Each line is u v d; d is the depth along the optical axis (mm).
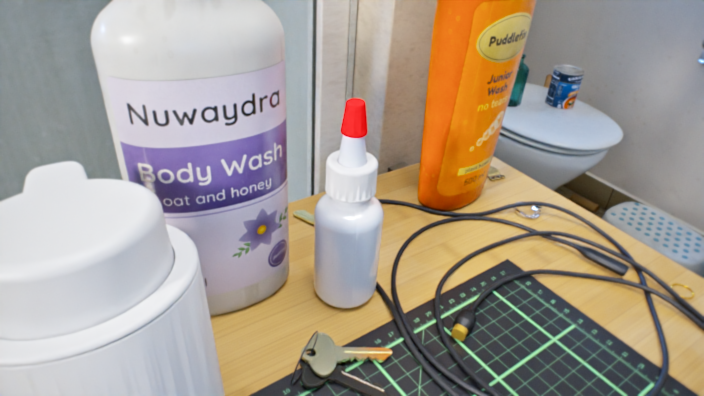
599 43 1753
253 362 277
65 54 1171
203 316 191
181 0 211
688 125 1586
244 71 230
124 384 160
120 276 158
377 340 291
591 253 363
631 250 382
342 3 439
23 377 147
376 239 290
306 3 507
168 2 210
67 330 153
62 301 149
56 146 1259
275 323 302
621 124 1766
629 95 1715
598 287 345
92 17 1165
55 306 149
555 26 1876
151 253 168
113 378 157
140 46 209
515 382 273
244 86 234
